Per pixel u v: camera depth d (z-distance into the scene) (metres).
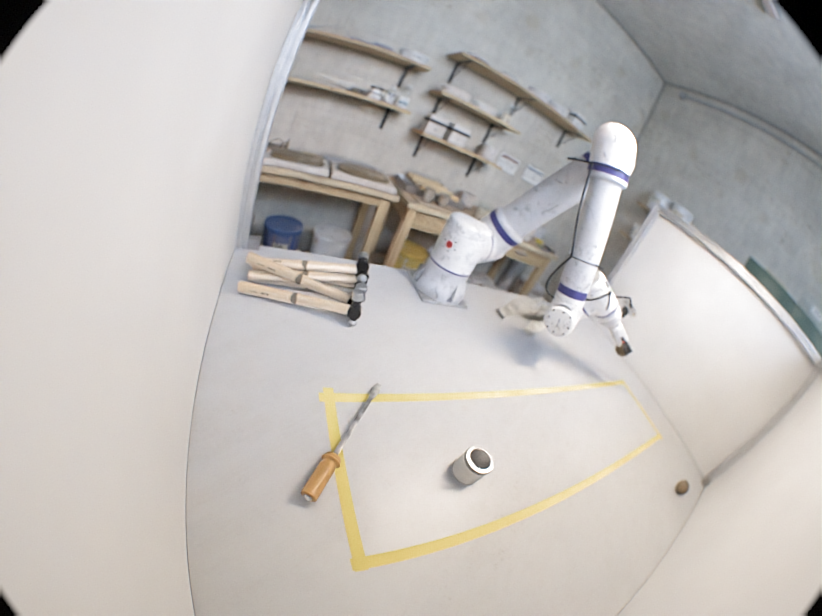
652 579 0.423
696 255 1.087
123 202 0.141
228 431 0.457
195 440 0.413
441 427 0.662
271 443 0.480
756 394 0.735
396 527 0.449
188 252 0.351
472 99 1.831
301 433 0.521
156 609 0.119
